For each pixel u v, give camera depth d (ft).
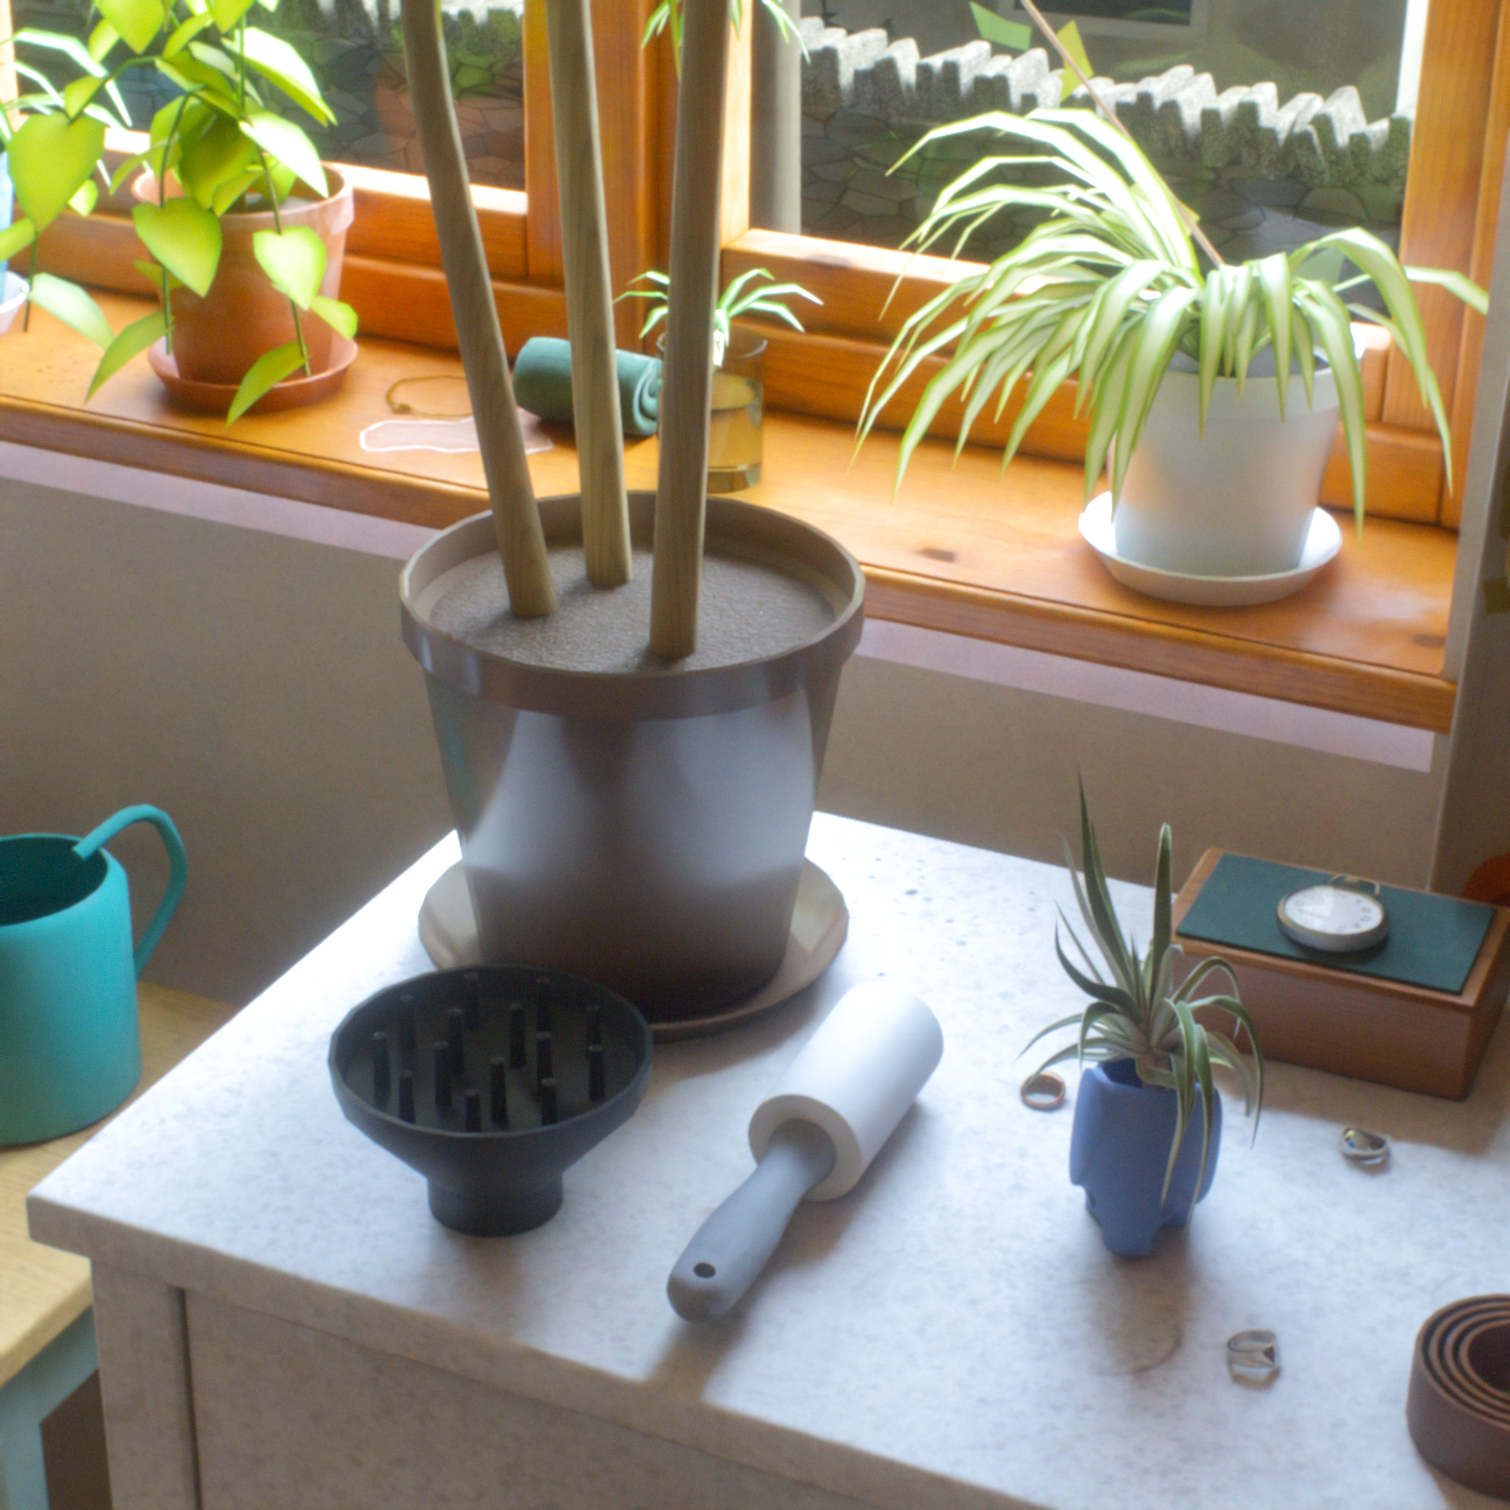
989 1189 4.400
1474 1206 4.382
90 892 5.872
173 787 6.528
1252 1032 4.255
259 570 6.196
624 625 4.670
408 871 5.184
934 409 5.361
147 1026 6.066
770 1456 3.956
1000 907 5.108
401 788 6.270
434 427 6.163
